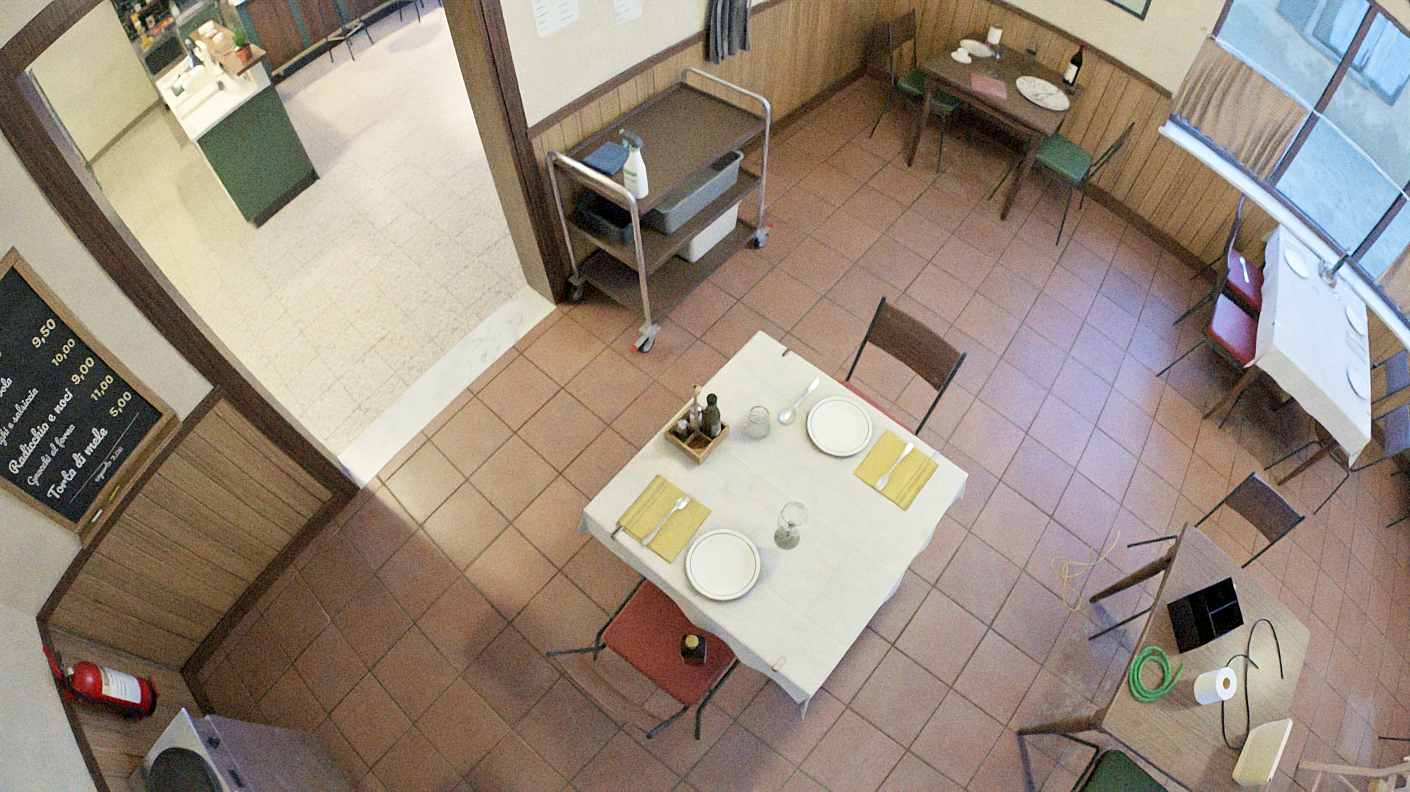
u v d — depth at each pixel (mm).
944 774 2058
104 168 4297
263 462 2029
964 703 2191
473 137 3819
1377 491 2547
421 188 3577
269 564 2297
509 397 2841
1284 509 1725
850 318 3066
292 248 3374
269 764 1527
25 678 968
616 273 2993
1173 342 3057
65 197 895
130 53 4057
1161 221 3325
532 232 2642
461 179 3601
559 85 2210
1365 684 1966
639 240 2353
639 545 1746
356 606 2344
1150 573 1937
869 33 3859
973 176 3646
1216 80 2381
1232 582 1559
